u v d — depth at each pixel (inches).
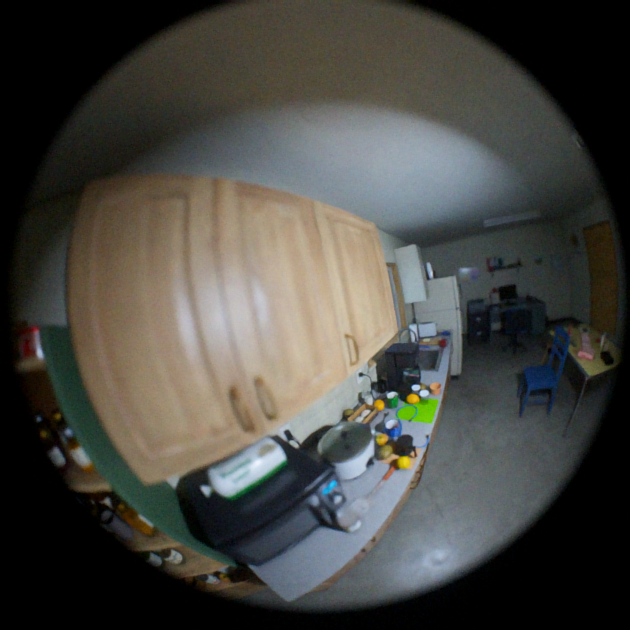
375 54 5.48
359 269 33.89
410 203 52.73
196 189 13.64
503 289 101.63
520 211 49.04
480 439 36.42
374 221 68.76
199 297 13.78
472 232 104.33
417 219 70.71
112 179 6.32
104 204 6.45
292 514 10.31
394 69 7.33
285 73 8.57
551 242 55.97
